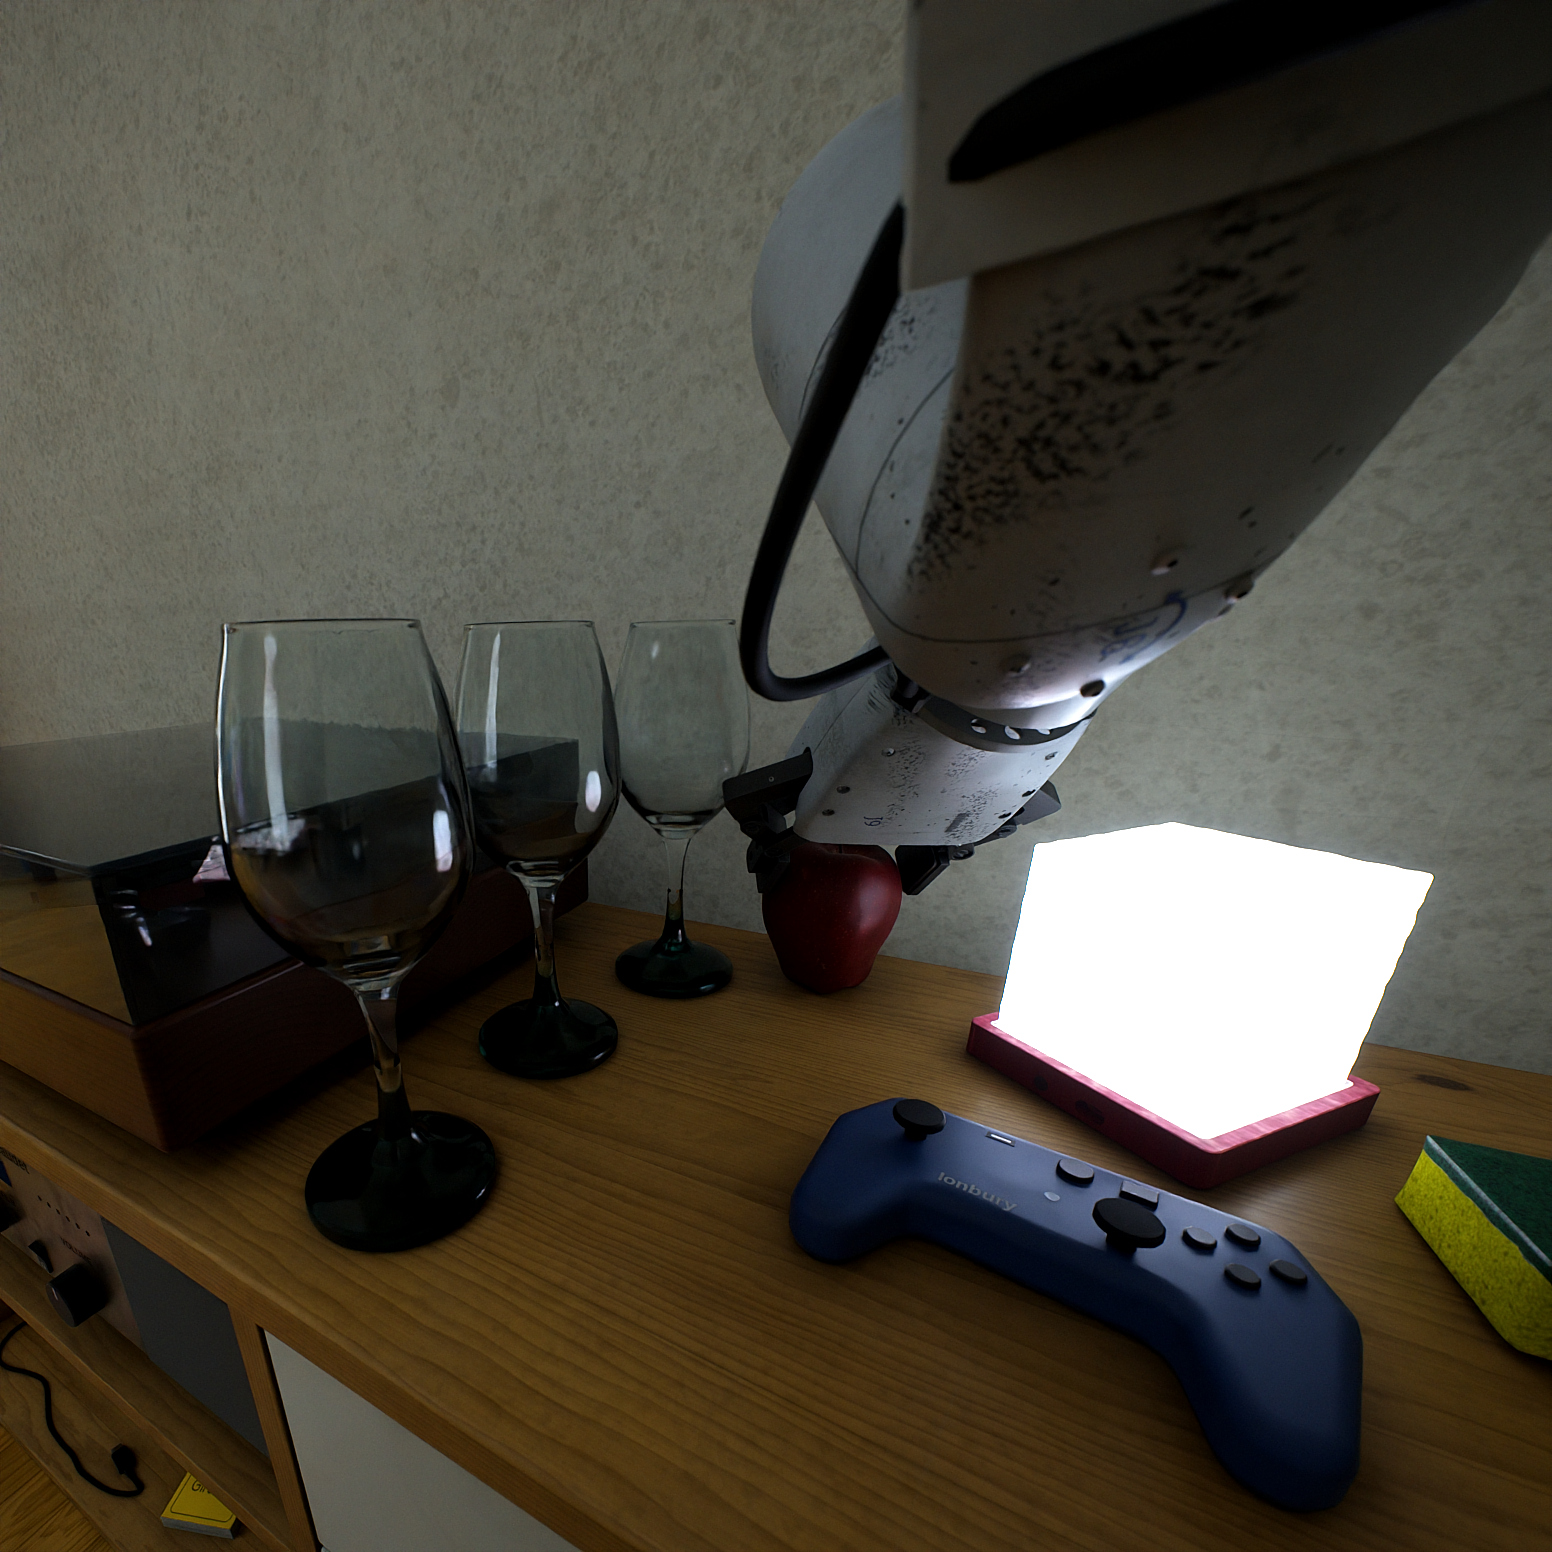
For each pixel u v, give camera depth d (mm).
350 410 621
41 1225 486
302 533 694
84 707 1003
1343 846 387
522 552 581
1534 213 82
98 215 696
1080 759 435
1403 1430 191
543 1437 196
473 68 483
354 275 578
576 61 452
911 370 134
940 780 297
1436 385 322
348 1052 383
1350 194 75
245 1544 576
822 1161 260
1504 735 346
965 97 75
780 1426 197
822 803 321
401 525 632
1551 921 357
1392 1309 224
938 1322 225
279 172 582
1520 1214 216
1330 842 390
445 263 536
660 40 426
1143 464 101
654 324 477
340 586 691
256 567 741
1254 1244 218
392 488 625
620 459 517
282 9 537
